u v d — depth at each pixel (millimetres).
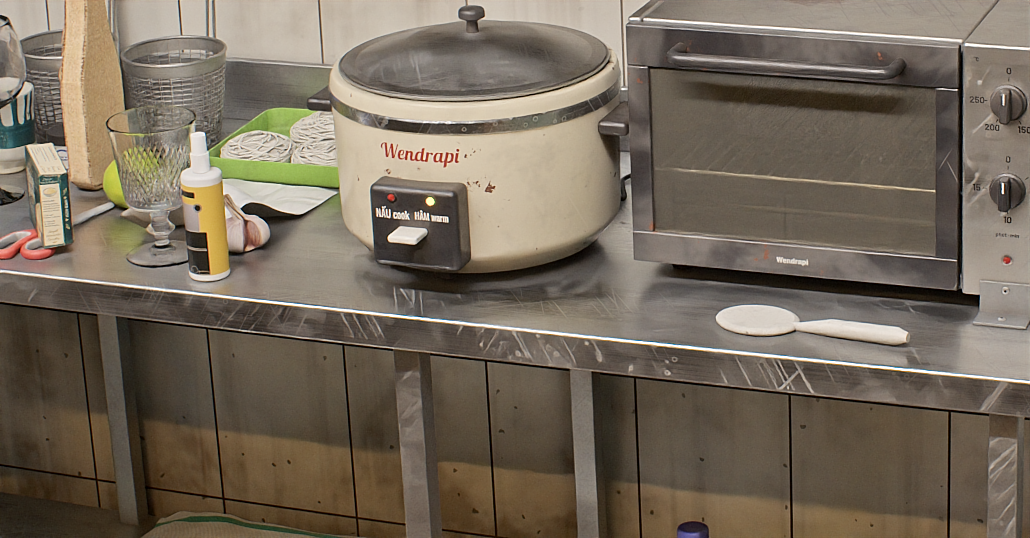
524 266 2910
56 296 2971
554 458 3500
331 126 3331
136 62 3509
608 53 2970
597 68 2917
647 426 3443
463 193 2840
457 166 2843
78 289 2959
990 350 2707
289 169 3223
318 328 2873
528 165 2857
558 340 2784
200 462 3683
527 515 3540
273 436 3631
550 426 3488
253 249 3026
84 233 3093
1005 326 2760
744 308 2808
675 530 3475
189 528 3436
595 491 3430
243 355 3607
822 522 3405
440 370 3515
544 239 2891
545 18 3319
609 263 2965
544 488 3519
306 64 3431
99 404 3710
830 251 2831
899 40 2747
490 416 3512
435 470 2936
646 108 2849
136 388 3681
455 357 3502
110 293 2946
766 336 2758
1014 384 2638
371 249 2944
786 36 2776
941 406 2670
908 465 3343
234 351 3610
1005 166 2745
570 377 3392
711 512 3451
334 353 3560
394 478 3589
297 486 3643
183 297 2917
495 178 2850
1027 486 3300
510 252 2881
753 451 3405
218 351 3618
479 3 3341
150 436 3698
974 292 2796
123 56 3326
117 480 3669
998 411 2652
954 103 2740
